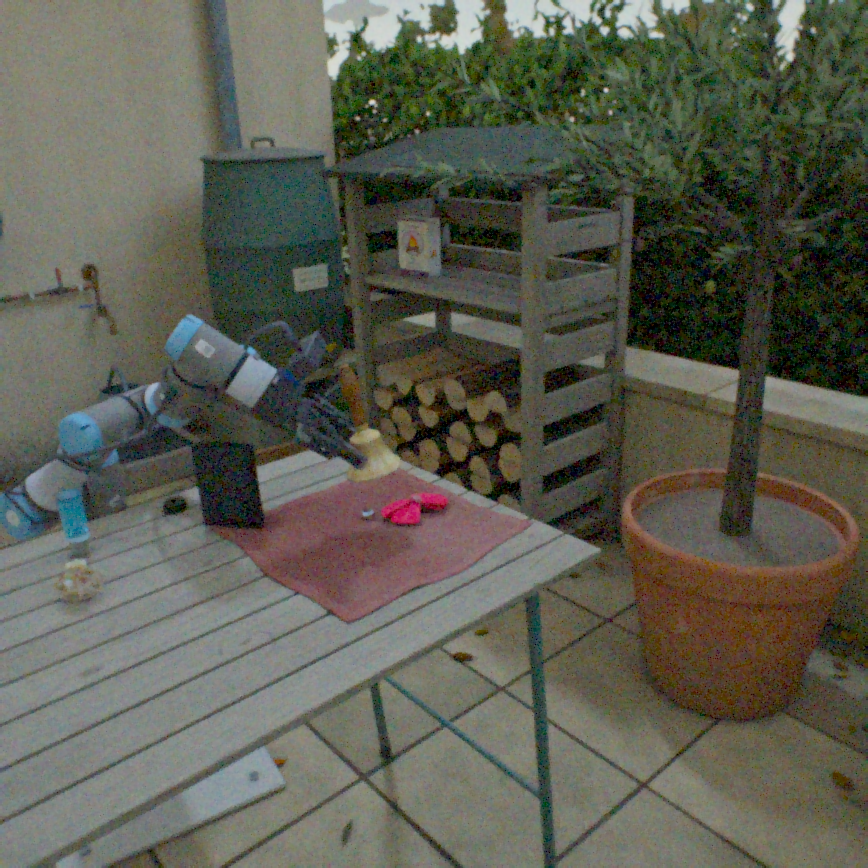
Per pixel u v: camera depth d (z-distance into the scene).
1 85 2.836
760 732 1.779
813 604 1.660
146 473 3.059
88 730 0.815
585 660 2.033
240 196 2.923
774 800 1.605
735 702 1.782
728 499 1.776
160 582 1.074
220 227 2.985
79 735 0.808
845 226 2.292
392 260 2.746
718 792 1.628
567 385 2.448
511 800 1.628
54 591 1.023
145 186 3.247
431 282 2.536
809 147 1.332
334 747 1.783
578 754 1.738
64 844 0.686
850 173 1.360
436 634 0.946
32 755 0.789
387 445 2.834
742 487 1.743
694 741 1.764
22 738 0.806
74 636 0.966
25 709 0.847
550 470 2.331
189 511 1.268
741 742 1.753
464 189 3.275
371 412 2.830
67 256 3.121
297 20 3.489
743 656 1.710
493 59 3.270
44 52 2.896
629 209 2.248
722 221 1.530
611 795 1.632
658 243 2.824
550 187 3.037
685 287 2.729
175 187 3.327
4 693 0.872
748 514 1.775
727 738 1.766
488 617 0.990
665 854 1.496
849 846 1.500
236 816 1.612
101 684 0.881
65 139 3.013
